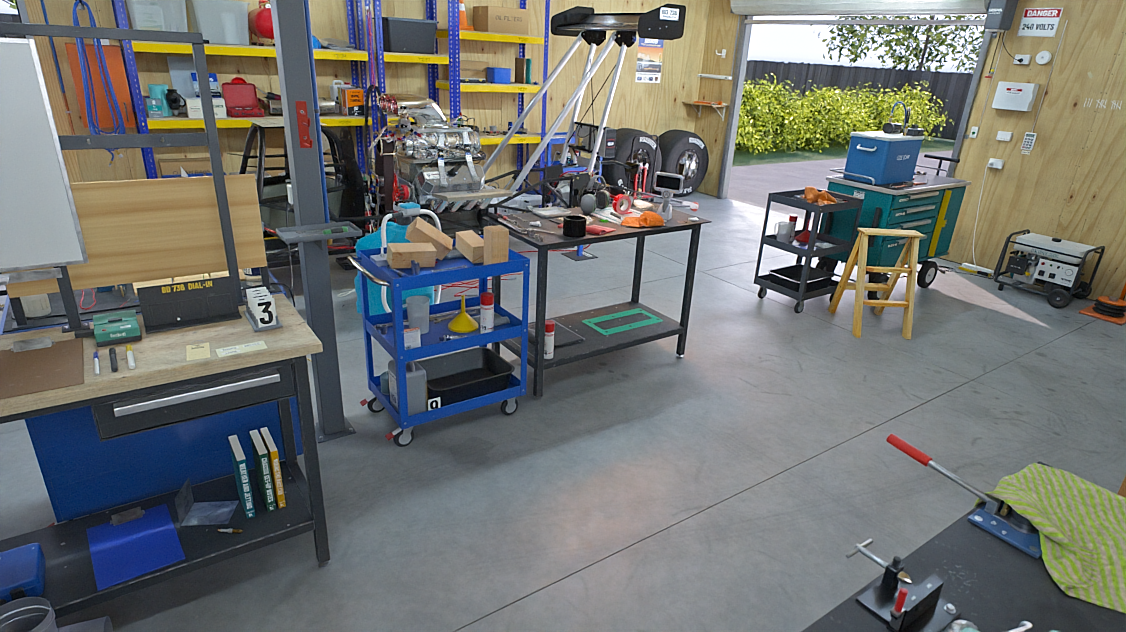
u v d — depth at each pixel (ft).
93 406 5.761
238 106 18.297
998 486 4.841
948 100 59.159
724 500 9.344
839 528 8.905
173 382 6.054
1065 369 14.205
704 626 7.244
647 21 16.790
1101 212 18.197
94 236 6.813
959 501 9.617
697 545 8.439
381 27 18.992
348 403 11.221
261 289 7.103
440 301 15.869
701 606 7.505
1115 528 4.415
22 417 5.460
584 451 10.275
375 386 10.602
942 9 19.854
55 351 6.118
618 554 8.208
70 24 16.400
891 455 10.659
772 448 10.655
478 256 10.205
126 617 6.930
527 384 12.211
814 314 16.472
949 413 12.082
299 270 17.376
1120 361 14.782
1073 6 17.870
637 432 10.877
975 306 17.725
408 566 7.824
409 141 15.893
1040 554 4.156
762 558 8.285
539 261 10.705
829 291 16.714
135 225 6.990
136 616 6.948
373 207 16.333
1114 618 3.725
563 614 7.289
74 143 6.111
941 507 9.460
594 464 9.967
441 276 9.317
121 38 6.033
